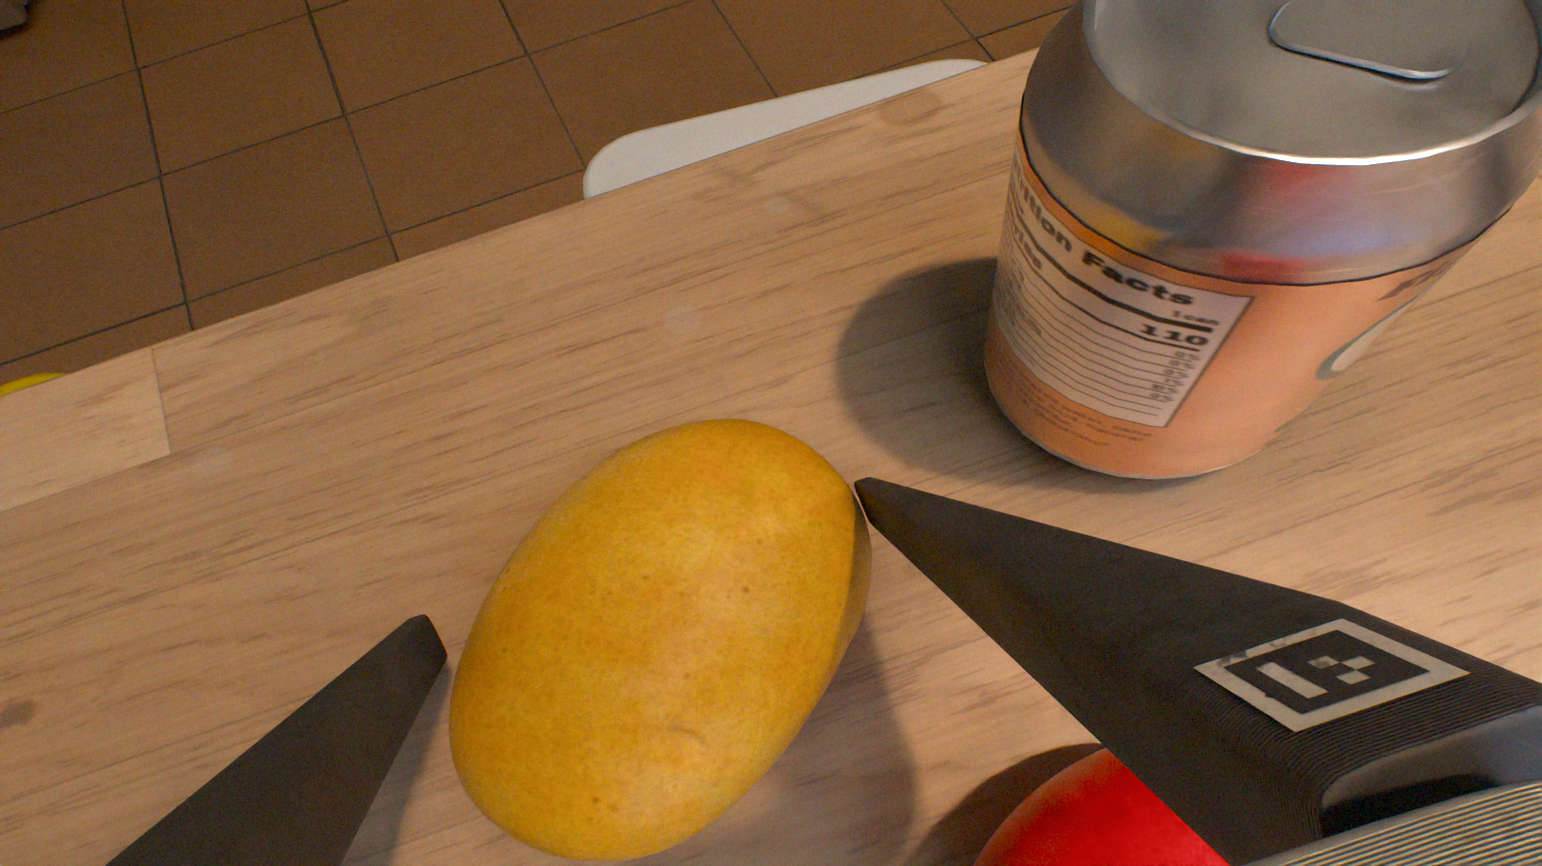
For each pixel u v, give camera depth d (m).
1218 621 0.082
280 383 0.265
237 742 0.222
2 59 1.758
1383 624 0.074
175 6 1.764
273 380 0.265
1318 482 0.217
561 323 0.262
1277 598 0.083
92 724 0.228
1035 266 0.160
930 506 0.154
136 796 0.219
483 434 0.250
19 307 1.487
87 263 1.510
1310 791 0.060
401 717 0.156
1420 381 0.225
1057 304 0.161
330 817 0.123
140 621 0.238
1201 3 0.132
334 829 0.122
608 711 0.162
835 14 1.549
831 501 0.184
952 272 0.254
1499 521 0.209
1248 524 0.215
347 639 0.229
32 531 0.253
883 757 0.203
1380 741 0.060
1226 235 0.125
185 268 1.480
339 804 0.126
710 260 0.265
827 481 0.188
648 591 0.170
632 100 1.521
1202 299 0.138
